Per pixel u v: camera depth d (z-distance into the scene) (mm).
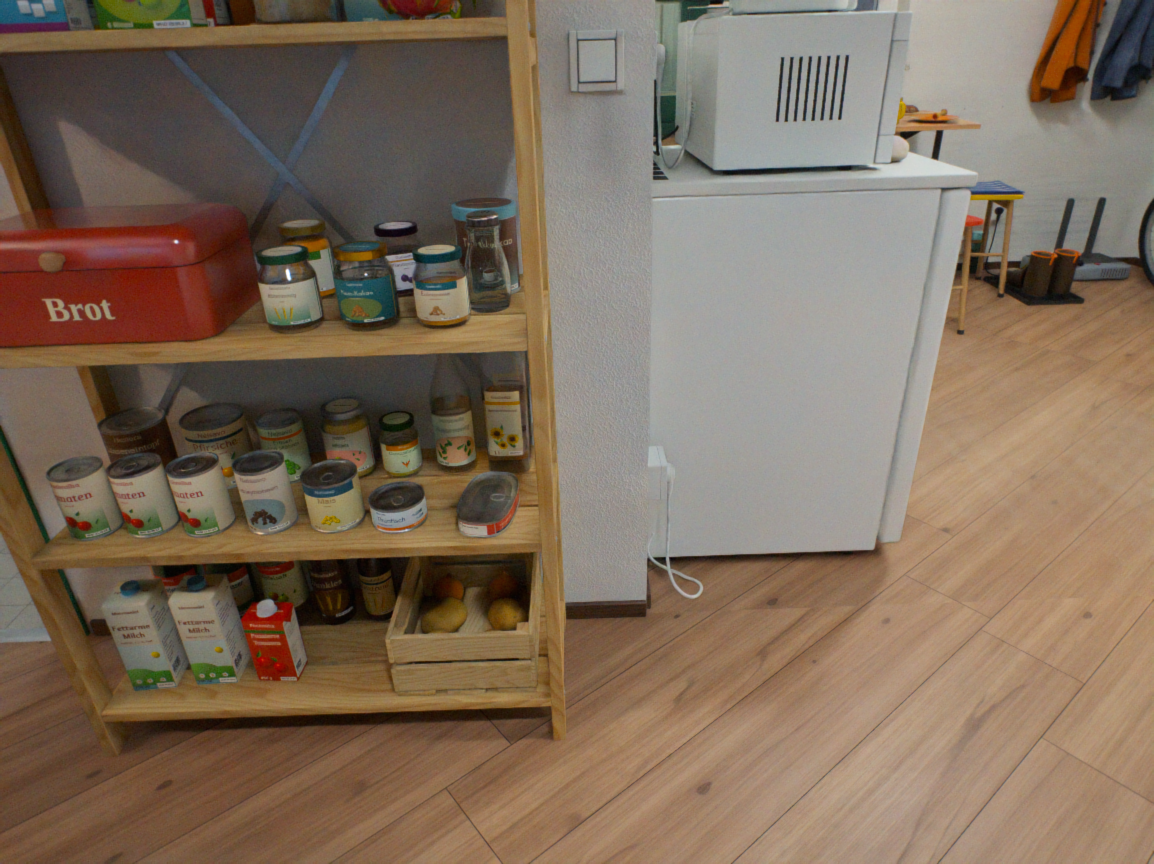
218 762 1277
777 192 1333
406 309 1079
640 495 1445
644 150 1155
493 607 1384
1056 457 2108
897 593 1613
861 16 1253
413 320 1034
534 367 975
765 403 1525
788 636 1507
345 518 1139
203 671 1289
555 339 1294
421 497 1147
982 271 3769
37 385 1316
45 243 922
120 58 1084
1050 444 2174
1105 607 1555
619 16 1071
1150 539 1757
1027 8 3271
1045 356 2762
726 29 1253
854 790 1194
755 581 1663
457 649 1221
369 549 1105
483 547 1107
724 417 1538
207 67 1091
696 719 1329
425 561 1443
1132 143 3538
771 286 1412
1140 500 1903
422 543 1112
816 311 1437
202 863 1118
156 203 1178
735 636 1511
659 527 1661
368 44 1081
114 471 1115
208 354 960
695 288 1411
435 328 1001
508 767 1252
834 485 1619
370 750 1290
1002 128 3496
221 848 1138
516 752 1278
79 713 1383
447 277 1011
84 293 948
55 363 962
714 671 1429
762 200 1339
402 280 1114
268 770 1260
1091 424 2276
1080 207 3671
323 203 1182
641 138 1147
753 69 1283
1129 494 1929
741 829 1141
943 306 1437
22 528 1092
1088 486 1968
